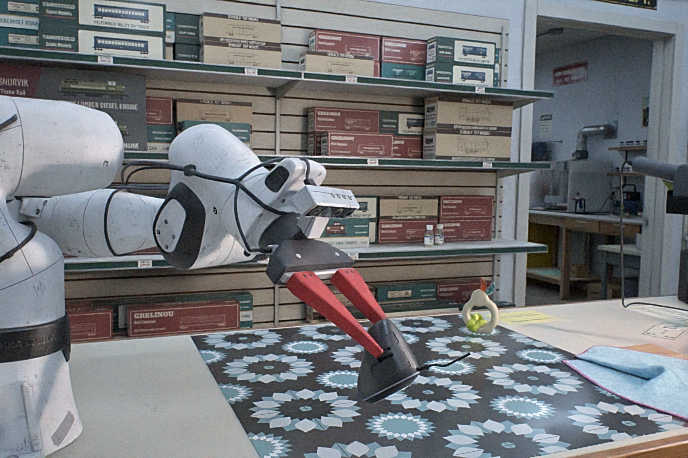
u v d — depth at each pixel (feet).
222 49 7.655
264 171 2.363
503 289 10.542
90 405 2.657
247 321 8.486
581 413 2.648
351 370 3.182
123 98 7.218
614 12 10.954
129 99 7.243
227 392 2.833
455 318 4.392
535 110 24.790
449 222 9.578
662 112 11.743
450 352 3.538
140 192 8.145
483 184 10.159
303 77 7.674
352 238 8.528
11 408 2.110
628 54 20.444
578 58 22.550
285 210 2.290
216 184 2.346
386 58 8.941
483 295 3.934
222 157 2.363
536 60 24.685
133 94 7.255
